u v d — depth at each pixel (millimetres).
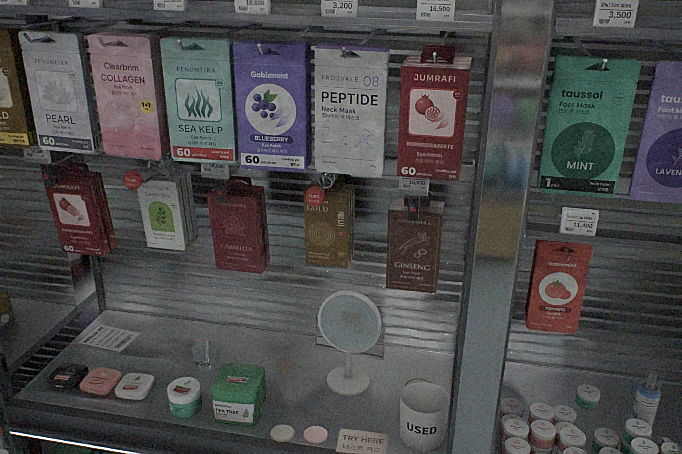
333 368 1378
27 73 1026
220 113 983
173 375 1348
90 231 1271
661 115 846
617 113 857
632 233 865
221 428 1204
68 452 1388
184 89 976
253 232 1191
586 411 1263
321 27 1171
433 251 1133
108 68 990
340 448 1159
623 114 856
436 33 1137
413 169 956
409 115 915
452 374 1367
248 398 1180
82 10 880
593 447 1166
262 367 1247
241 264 1235
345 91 928
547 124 883
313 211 1187
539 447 1124
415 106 907
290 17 827
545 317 1007
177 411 1223
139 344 1450
